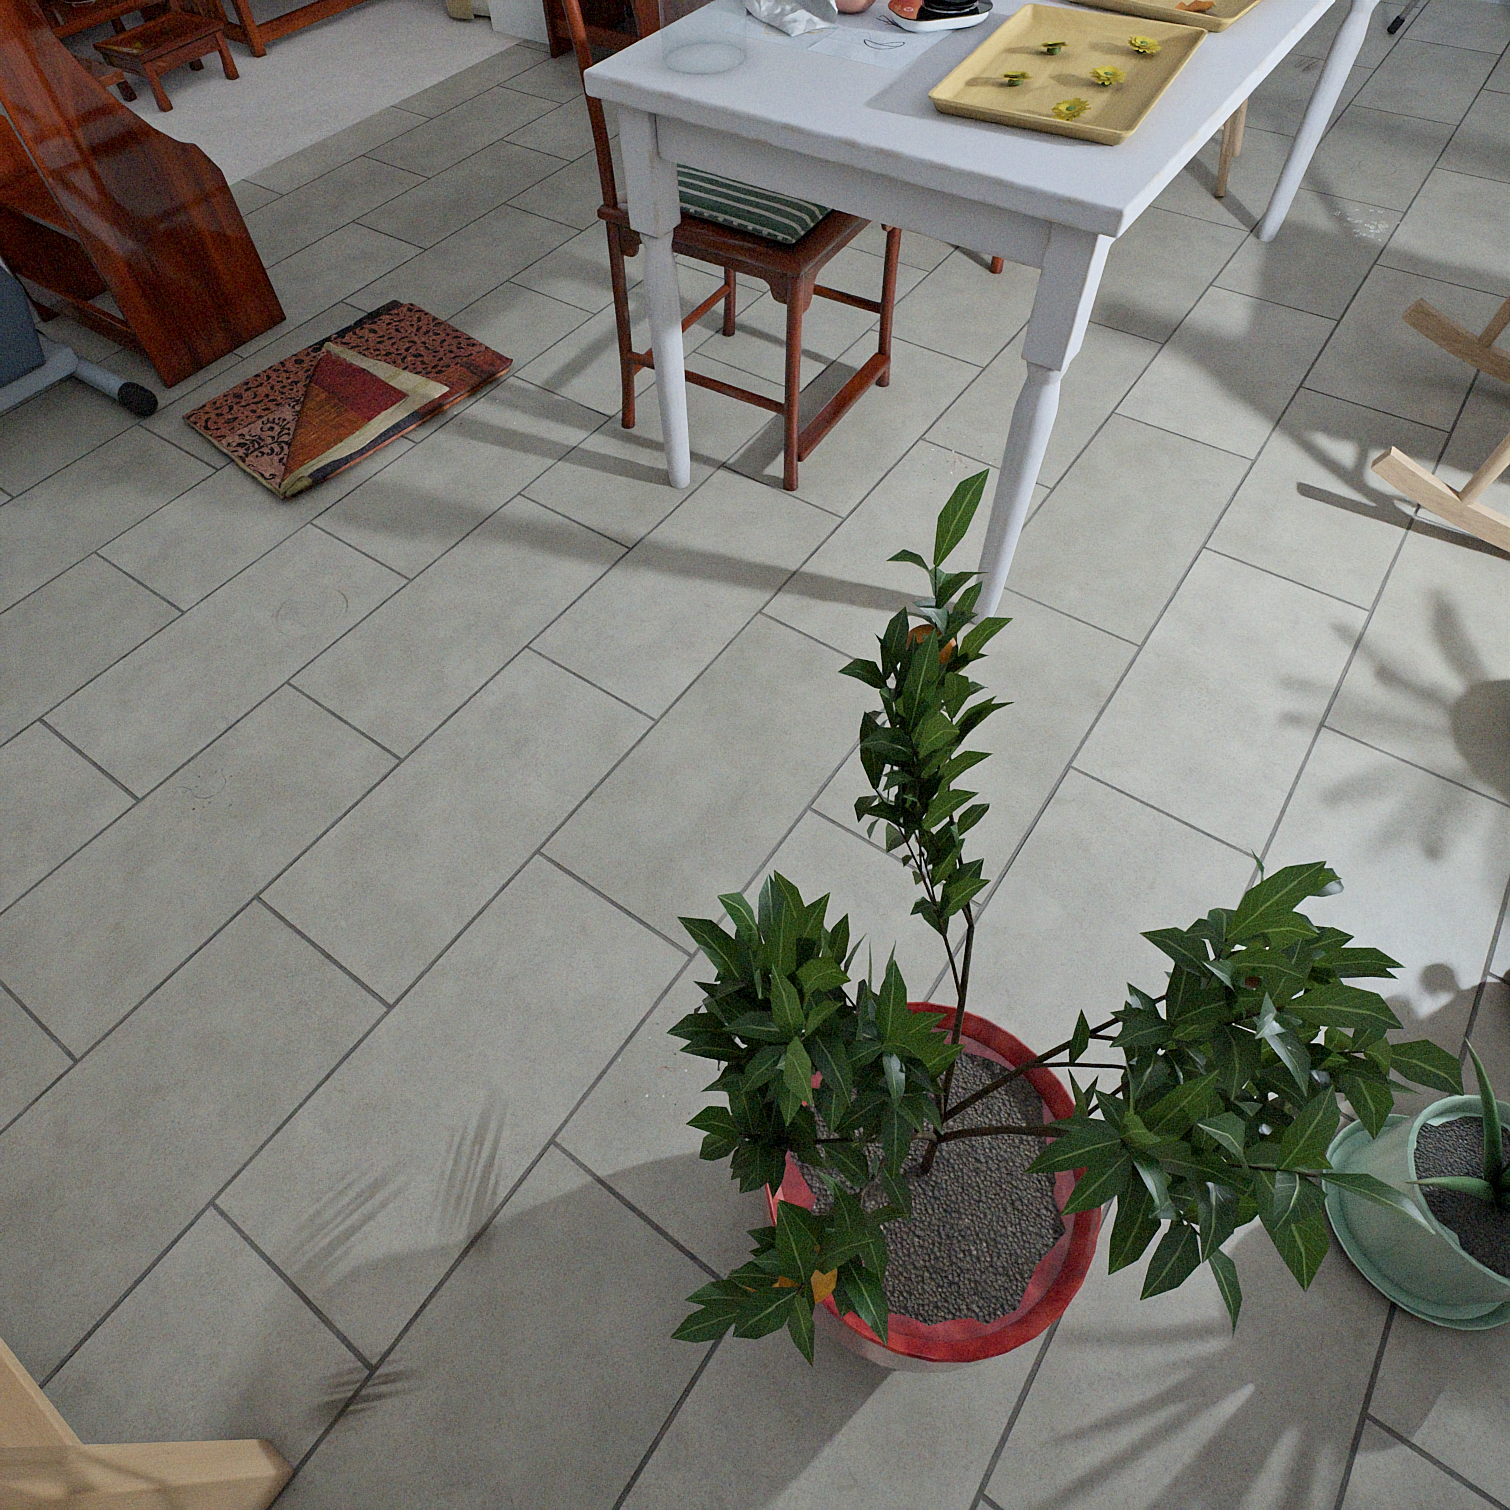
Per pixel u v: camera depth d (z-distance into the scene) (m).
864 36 1.345
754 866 1.396
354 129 2.963
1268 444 1.906
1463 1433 0.981
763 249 1.544
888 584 1.720
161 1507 0.796
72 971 1.343
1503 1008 1.232
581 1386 1.034
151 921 1.384
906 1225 0.856
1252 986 0.616
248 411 2.080
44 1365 1.066
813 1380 1.029
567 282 2.377
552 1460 0.998
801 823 1.436
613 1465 0.993
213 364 2.226
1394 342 2.091
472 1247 1.118
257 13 3.616
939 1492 0.970
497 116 2.977
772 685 1.594
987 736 1.516
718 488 1.894
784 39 1.350
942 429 1.975
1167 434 1.937
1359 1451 0.975
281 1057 1.259
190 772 1.538
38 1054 1.275
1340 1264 1.072
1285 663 1.578
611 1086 1.220
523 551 1.810
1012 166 1.098
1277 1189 0.325
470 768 1.520
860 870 1.386
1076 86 1.216
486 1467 0.997
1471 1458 0.969
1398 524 1.759
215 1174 1.177
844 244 1.642
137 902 1.403
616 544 1.811
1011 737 1.513
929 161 1.117
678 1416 1.015
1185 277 2.278
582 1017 1.274
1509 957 1.271
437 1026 1.275
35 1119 1.225
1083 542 1.764
